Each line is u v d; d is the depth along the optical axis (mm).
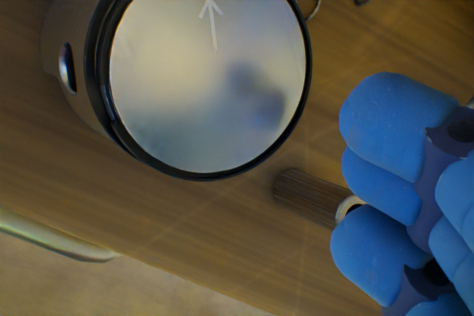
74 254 322
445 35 253
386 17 246
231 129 177
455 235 160
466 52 257
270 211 241
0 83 211
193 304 1244
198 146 176
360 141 157
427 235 168
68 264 1170
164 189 230
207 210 235
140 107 171
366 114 155
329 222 216
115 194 225
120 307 1205
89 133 220
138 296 1212
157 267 234
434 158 149
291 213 244
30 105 214
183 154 176
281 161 240
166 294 1227
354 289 255
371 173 169
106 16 174
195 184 232
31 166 216
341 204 212
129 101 170
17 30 210
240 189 237
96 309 1193
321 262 250
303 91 186
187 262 235
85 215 223
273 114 181
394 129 153
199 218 234
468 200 144
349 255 177
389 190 168
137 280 1208
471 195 143
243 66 175
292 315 249
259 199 240
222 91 175
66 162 219
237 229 239
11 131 213
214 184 234
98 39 174
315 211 221
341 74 243
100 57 169
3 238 1134
